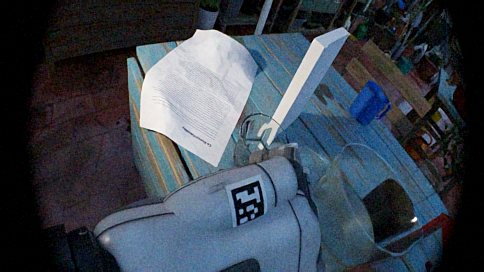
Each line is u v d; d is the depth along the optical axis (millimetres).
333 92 641
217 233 76
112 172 954
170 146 357
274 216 87
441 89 1377
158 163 406
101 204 858
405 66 3698
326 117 546
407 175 546
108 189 906
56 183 815
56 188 804
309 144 458
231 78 484
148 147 446
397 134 2308
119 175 960
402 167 558
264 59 595
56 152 885
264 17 1018
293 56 681
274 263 82
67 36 1045
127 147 1055
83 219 794
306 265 94
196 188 80
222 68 482
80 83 1148
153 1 1279
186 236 69
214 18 1874
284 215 88
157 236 66
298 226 89
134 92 440
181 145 338
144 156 507
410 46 4210
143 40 1415
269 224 84
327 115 553
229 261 73
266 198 85
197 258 68
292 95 325
